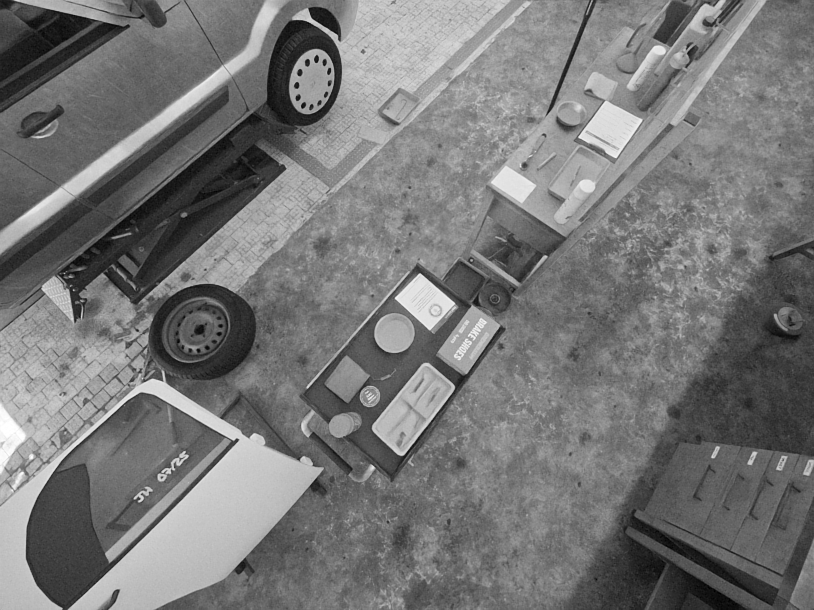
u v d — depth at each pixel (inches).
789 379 85.97
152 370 85.83
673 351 87.99
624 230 98.55
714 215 100.26
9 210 56.40
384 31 122.54
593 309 91.28
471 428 82.07
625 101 69.58
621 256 96.05
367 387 46.92
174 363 78.80
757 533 52.69
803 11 126.74
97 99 56.94
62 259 67.05
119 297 91.65
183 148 71.99
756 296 92.66
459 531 75.56
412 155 106.14
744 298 92.44
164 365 78.55
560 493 77.98
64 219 61.79
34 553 46.85
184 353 82.04
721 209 100.89
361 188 102.44
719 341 88.91
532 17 125.02
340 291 92.47
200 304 85.46
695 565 57.27
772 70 117.71
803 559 44.54
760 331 89.72
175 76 63.65
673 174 104.54
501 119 110.61
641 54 73.58
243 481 60.81
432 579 72.86
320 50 85.55
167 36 59.46
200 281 93.17
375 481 78.49
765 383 85.64
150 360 86.66
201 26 62.42
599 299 92.14
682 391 84.94
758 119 111.19
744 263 95.65
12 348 87.38
